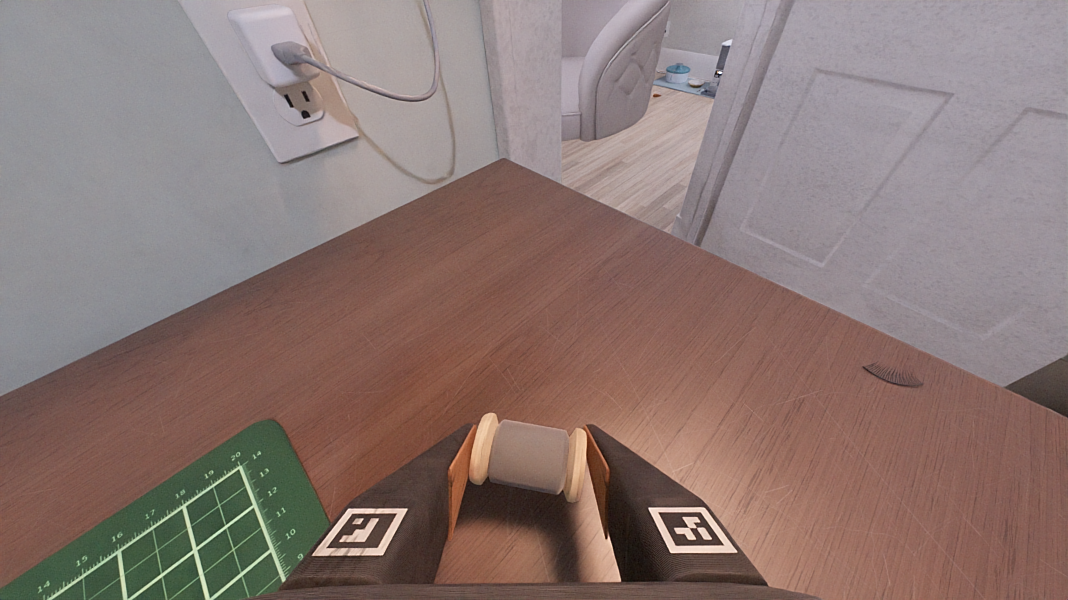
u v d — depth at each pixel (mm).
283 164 290
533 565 154
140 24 206
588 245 300
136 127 225
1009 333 874
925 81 770
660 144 2314
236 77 242
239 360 233
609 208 336
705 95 2868
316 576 61
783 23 926
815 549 154
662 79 3181
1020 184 745
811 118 953
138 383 223
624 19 658
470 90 376
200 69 232
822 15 837
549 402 205
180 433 200
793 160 1035
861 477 172
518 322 246
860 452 180
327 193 326
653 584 54
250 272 313
